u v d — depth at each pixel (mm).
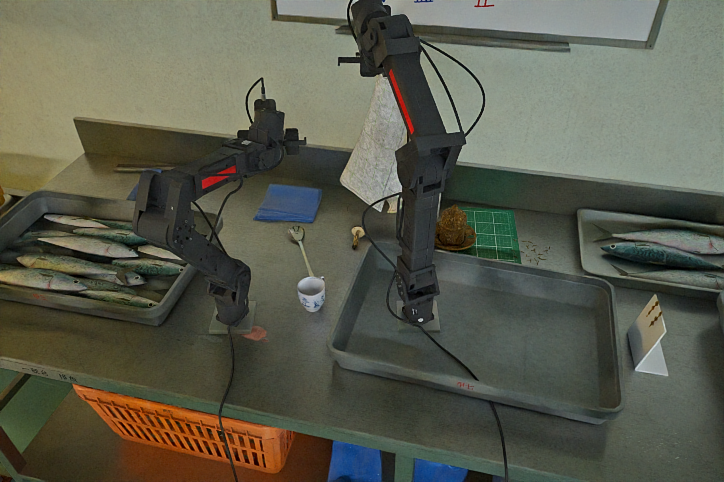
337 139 1609
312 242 1469
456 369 1146
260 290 1330
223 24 1476
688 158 1403
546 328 1231
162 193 949
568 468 981
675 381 1123
